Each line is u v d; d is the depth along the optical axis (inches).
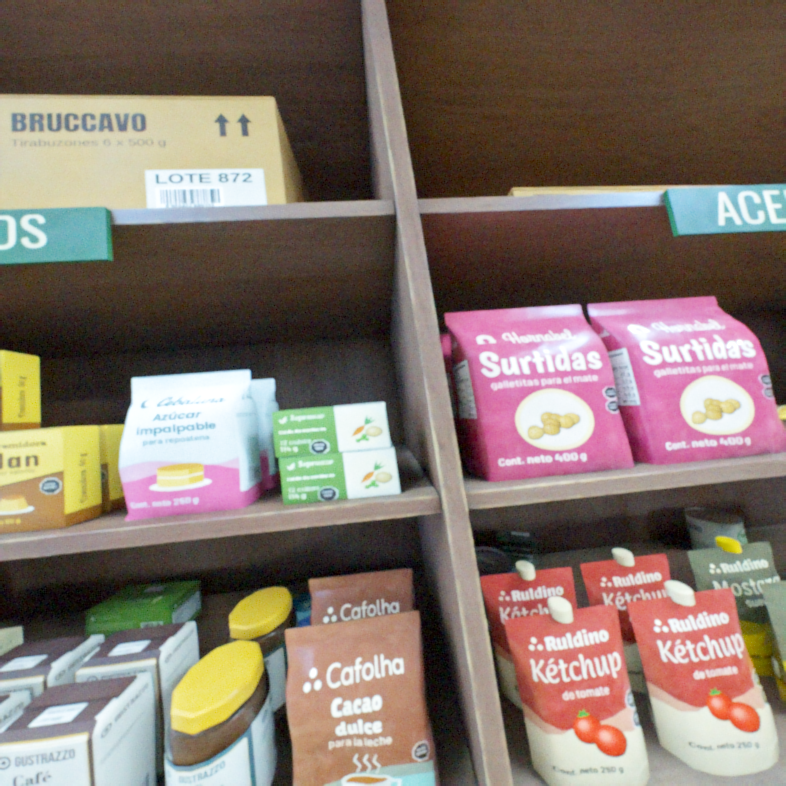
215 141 10.81
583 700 8.57
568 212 9.39
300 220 8.71
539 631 9.26
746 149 18.40
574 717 8.46
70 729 7.55
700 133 16.96
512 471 8.97
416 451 13.57
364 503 7.82
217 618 17.12
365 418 8.66
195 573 19.77
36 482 7.91
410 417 14.25
